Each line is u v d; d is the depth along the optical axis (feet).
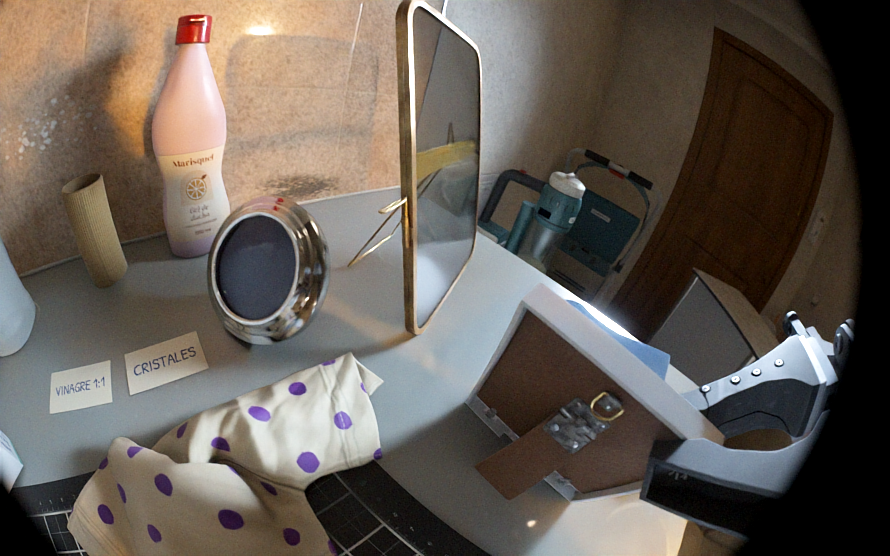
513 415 0.446
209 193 0.726
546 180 3.625
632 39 3.508
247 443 0.310
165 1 0.442
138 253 0.698
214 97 0.613
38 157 0.340
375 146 1.325
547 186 1.841
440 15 0.509
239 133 0.864
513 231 2.170
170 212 0.664
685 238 3.747
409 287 0.616
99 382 0.326
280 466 0.310
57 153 0.397
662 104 3.530
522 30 1.653
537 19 1.698
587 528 0.269
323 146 1.136
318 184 1.216
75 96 0.378
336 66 0.974
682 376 0.631
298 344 0.619
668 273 4.111
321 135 1.102
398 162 1.485
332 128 1.119
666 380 0.623
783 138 1.431
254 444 0.314
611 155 4.684
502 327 0.796
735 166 2.576
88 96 0.415
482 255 1.135
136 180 0.662
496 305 0.880
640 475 0.205
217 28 0.612
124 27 0.395
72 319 0.398
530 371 0.369
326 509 0.311
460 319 0.800
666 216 3.980
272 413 0.369
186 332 0.543
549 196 1.798
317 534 0.246
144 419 0.327
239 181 0.955
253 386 0.493
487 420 0.515
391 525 0.304
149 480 0.180
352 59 1.000
